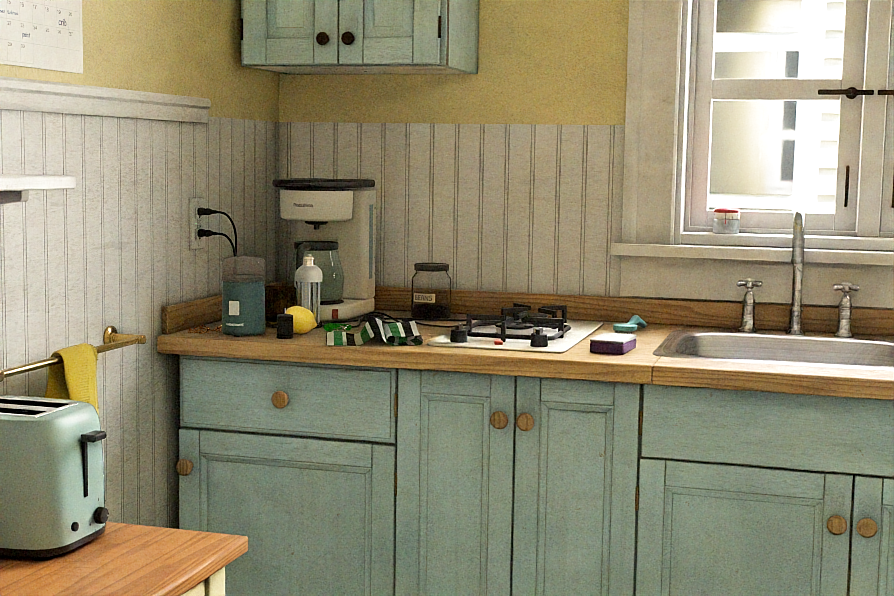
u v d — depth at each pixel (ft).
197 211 9.454
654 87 9.933
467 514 8.672
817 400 7.941
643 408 8.246
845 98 9.883
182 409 9.171
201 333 9.106
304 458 8.937
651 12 9.884
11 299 7.386
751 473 8.096
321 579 9.018
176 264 9.249
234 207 10.116
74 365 7.522
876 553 7.934
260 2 9.763
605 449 8.361
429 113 10.500
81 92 7.879
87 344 7.731
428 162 10.543
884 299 9.609
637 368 8.095
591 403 8.336
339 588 8.987
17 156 7.380
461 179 10.480
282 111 10.853
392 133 10.604
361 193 10.176
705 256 9.843
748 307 9.678
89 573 5.536
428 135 10.521
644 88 9.954
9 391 7.409
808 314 9.774
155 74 8.842
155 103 8.773
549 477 8.488
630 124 9.988
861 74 9.835
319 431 8.886
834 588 8.024
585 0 10.063
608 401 8.304
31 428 5.643
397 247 10.689
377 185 10.684
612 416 8.310
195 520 9.220
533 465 8.485
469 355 8.394
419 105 10.517
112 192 8.376
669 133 9.925
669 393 8.190
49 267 7.733
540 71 10.215
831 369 8.026
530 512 8.522
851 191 9.937
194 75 9.384
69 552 5.821
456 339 8.747
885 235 9.853
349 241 10.241
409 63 9.491
